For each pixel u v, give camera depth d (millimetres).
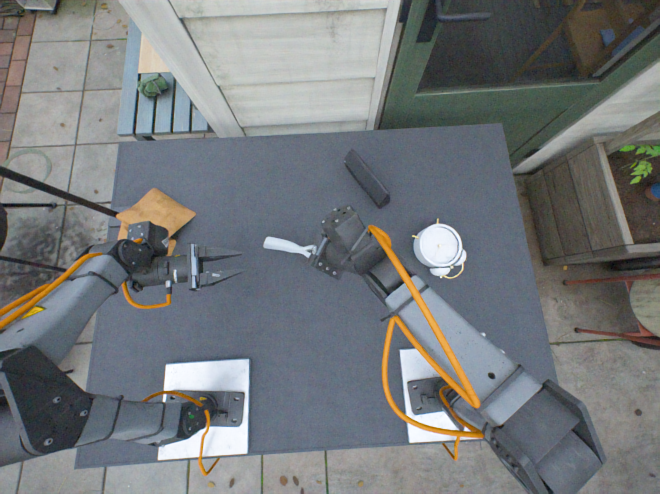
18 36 1758
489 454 1251
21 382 262
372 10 623
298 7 596
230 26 637
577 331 1355
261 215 728
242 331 663
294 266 698
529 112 1014
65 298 341
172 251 704
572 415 232
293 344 657
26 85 1679
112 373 643
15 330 301
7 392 253
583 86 893
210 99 838
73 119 1631
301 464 1243
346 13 625
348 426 619
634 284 1201
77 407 307
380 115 989
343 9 606
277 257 703
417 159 764
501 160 763
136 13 589
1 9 1802
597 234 1140
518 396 239
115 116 1634
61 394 294
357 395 633
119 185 746
